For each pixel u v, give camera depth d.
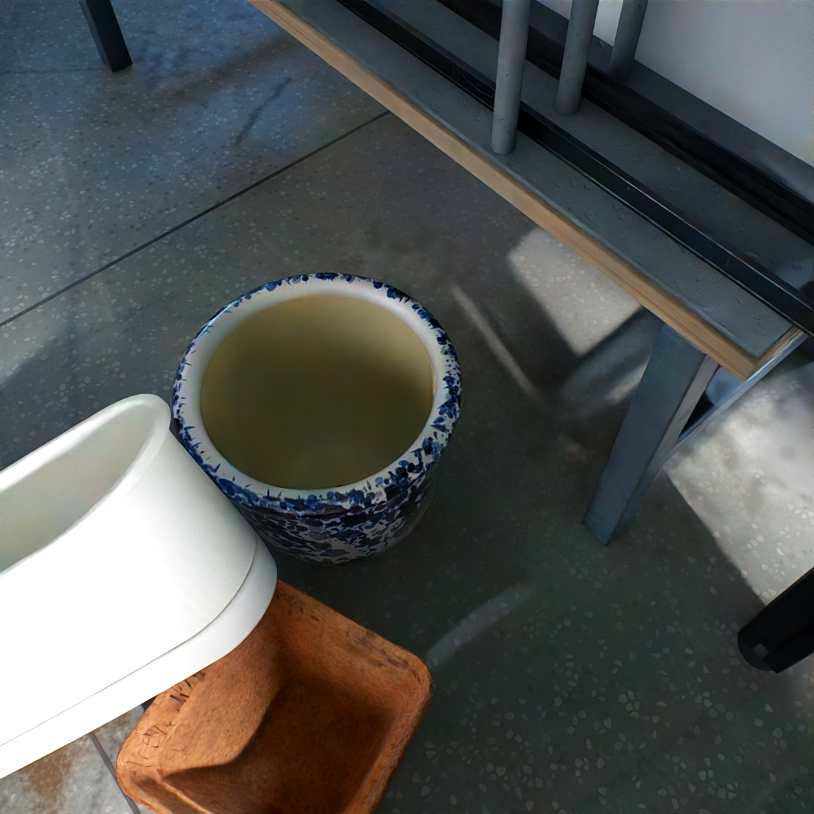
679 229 0.429
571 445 0.712
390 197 0.886
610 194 0.457
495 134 0.469
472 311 0.797
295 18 0.566
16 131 0.959
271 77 1.007
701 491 0.685
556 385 0.747
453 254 0.839
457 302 0.803
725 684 0.599
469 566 0.653
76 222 0.874
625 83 0.513
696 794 0.559
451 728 0.585
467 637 0.621
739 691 0.596
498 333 0.781
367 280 0.569
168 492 0.417
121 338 0.786
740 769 0.567
